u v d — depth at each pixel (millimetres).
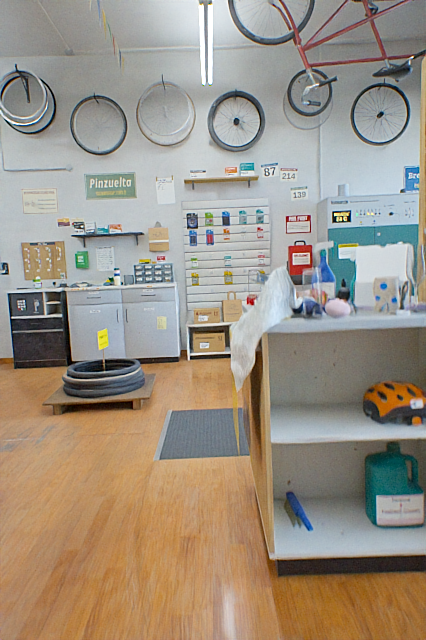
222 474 2360
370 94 5322
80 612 1461
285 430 1552
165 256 5512
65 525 1958
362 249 1870
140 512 2030
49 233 5473
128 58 5262
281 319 1436
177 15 4524
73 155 5376
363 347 1814
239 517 1954
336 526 1670
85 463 2576
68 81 5285
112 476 2397
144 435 2965
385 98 5328
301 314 1617
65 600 1517
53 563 1709
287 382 1827
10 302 5179
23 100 5306
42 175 5399
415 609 1416
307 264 5396
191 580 1579
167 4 4335
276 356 1815
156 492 2203
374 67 5290
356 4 4494
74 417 3404
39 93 5298
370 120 5304
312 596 1482
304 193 5438
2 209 5439
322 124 5292
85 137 5354
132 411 3482
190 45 5127
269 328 1412
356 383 1830
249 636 1337
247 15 4580
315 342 1810
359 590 1502
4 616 1464
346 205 4957
